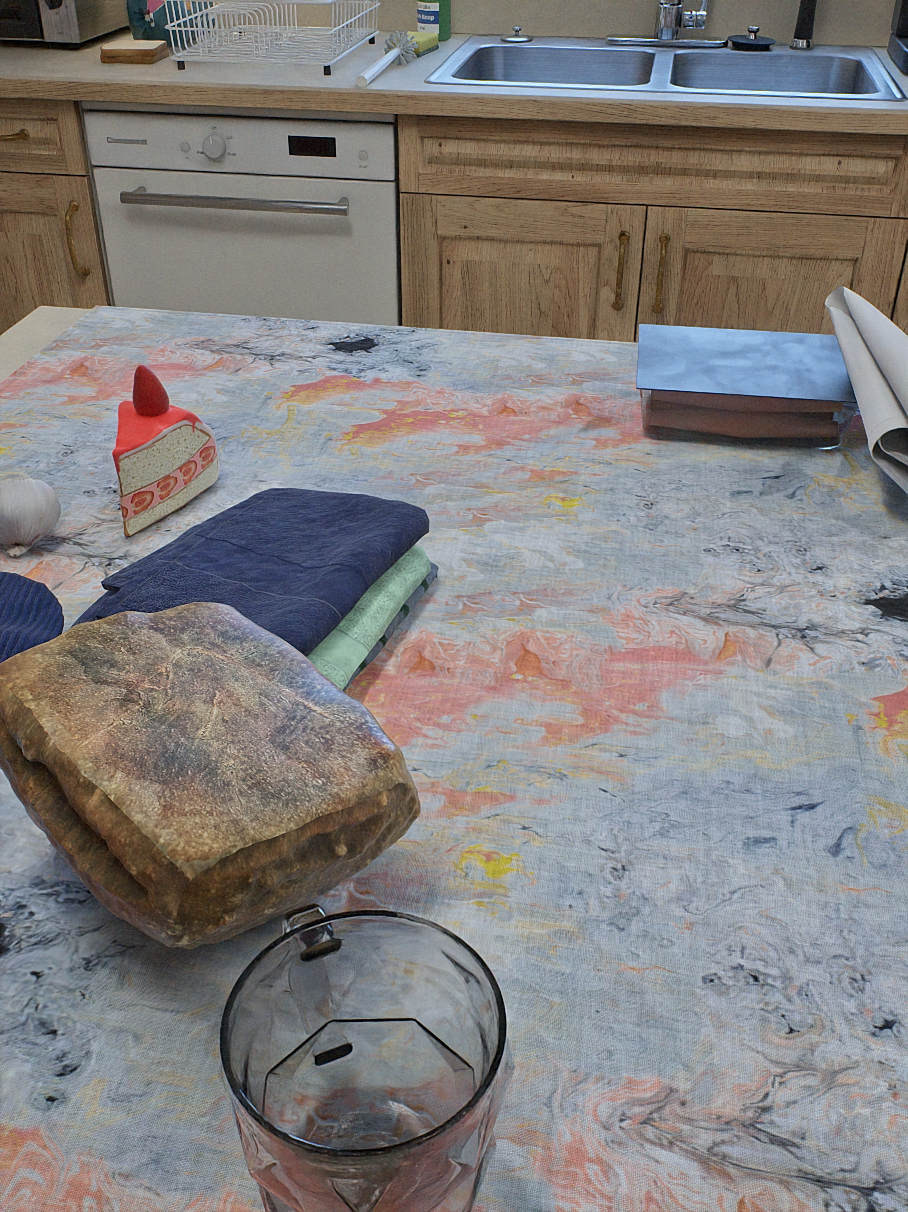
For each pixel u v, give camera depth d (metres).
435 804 0.570
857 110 1.922
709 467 0.863
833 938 0.503
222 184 2.223
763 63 2.352
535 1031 0.464
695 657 0.669
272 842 0.437
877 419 0.765
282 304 2.335
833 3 2.387
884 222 2.041
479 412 0.941
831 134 1.979
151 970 0.488
